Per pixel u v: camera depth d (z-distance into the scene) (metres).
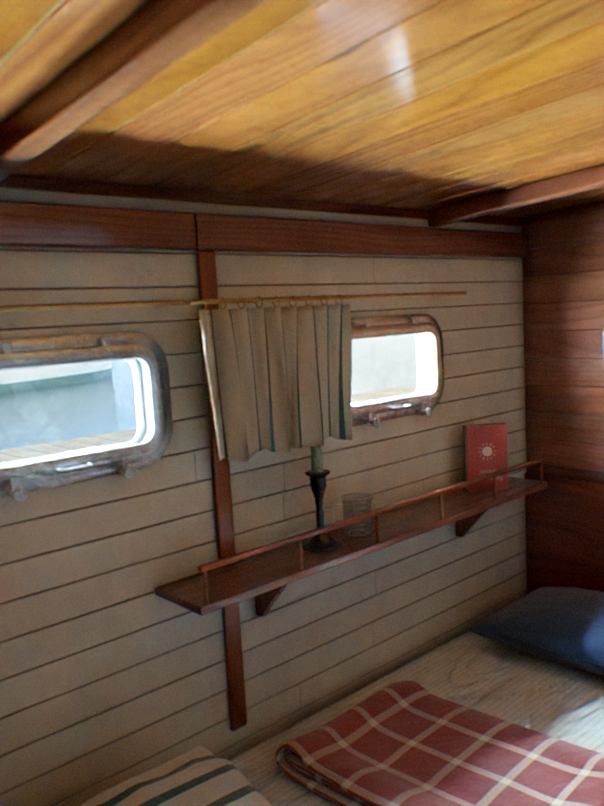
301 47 0.895
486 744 1.617
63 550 1.406
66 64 0.873
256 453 1.709
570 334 2.325
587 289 2.267
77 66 0.867
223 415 1.539
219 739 1.678
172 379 1.549
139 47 0.766
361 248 1.876
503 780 1.489
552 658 1.987
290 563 1.638
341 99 1.093
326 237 1.792
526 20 0.883
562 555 2.415
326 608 1.889
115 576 1.482
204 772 1.347
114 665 1.490
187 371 1.572
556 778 1.485
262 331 1.581
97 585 1.456
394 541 1.786
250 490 1.704
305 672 1.850
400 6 0.814
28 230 1.307
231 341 1.522
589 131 1.415
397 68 0.994
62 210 1.347
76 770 1.445
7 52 0.827
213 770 1.352
